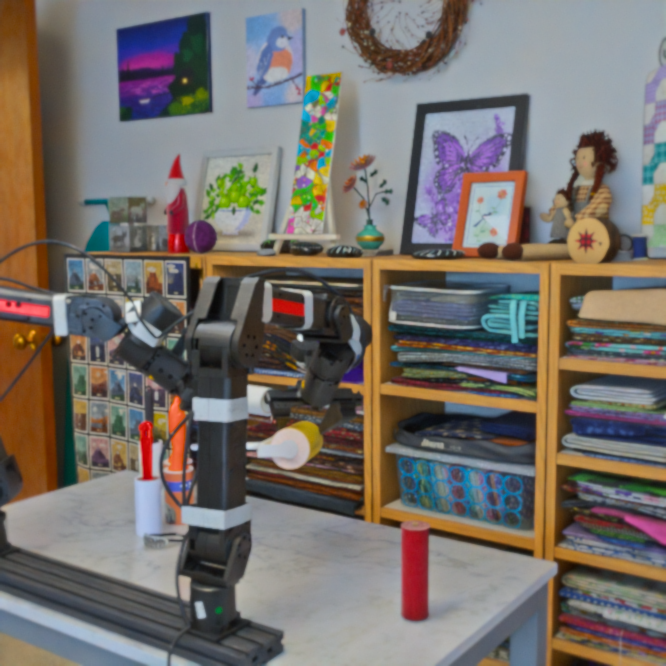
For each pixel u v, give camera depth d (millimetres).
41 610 1333
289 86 2636
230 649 1142
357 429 2216
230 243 2758
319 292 2279
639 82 2075
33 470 3068
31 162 2861
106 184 3170
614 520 1881
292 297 1281
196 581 1190
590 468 1872
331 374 1421
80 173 3245
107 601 1290
